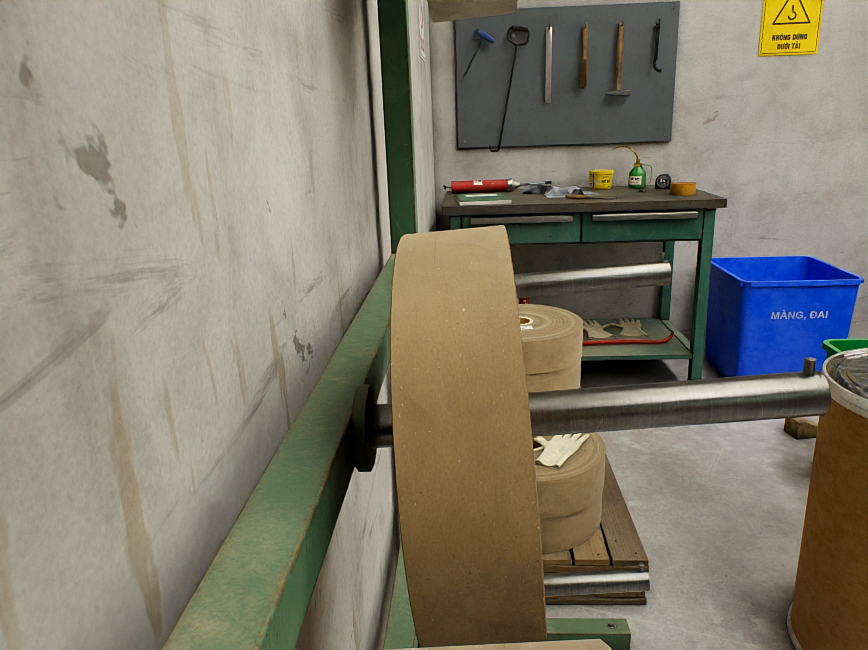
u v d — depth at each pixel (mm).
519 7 2989
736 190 3178
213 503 459
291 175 674
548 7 2962
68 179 302
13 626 261
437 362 439
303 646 684
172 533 397
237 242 516
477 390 429
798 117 3070
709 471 2265
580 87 3054
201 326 445
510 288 466
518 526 418
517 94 3075
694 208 2605
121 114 349
